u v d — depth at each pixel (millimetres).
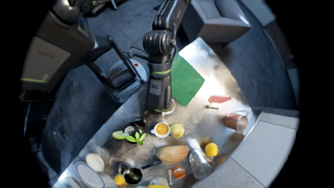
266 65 1339
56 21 90
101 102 1341
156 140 464
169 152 389
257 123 370
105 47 537
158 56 246
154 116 463
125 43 1333
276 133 223
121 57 770
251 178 193
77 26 172
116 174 467
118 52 720
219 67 461
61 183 471
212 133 464
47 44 114
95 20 1324
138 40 1333
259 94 1345
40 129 1227
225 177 297
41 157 1357
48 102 1125
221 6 756
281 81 1343
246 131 386
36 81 155
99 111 1343
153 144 464
